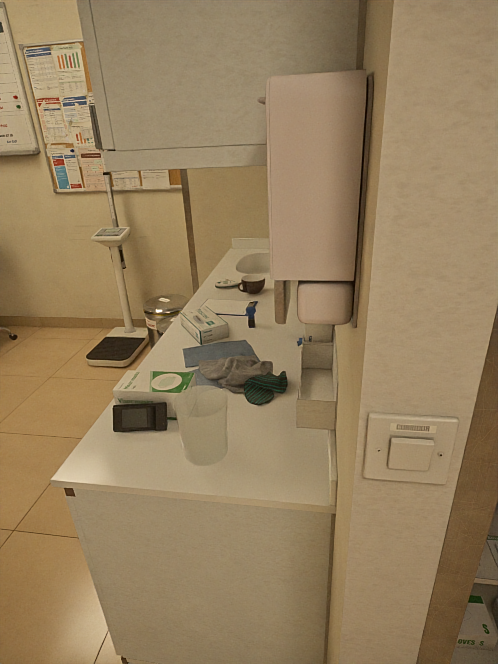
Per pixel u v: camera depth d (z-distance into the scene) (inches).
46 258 136.98
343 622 22.98
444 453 16.64
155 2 19.52
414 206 13.18
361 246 17.42
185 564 37.59
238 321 63.18
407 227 13.49
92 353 121.85
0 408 103.84
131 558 38.49
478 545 18.83
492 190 12.64
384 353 15.55
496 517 44.86
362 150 16.49
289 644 40.42
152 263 131.71
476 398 15.73
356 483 18.51
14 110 117.56
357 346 18.42
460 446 16.79
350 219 16.84
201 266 107.23
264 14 19.05
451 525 18.60
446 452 16.60
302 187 16.60
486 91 11.60
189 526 35.25
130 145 22.50
